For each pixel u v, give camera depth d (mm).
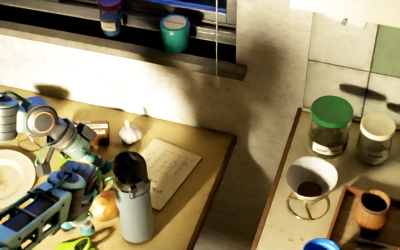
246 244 2267
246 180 2057
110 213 1690
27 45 1963
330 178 1519
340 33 1601
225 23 1843
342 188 1599
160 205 1757
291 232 1511
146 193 1562
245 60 1756
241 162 2011
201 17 1854
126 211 1578
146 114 2000
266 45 1704
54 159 1883
